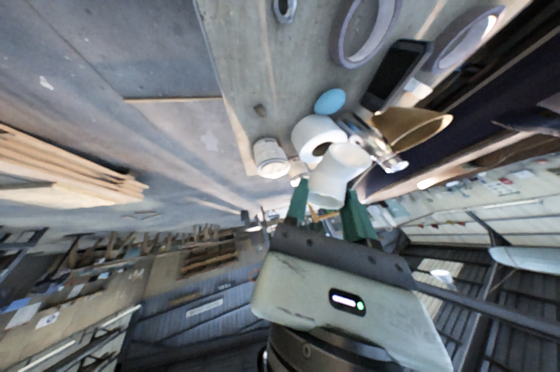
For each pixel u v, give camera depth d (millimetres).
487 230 5266
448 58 273
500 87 572
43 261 2875
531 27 754
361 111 367
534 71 491
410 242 8217
